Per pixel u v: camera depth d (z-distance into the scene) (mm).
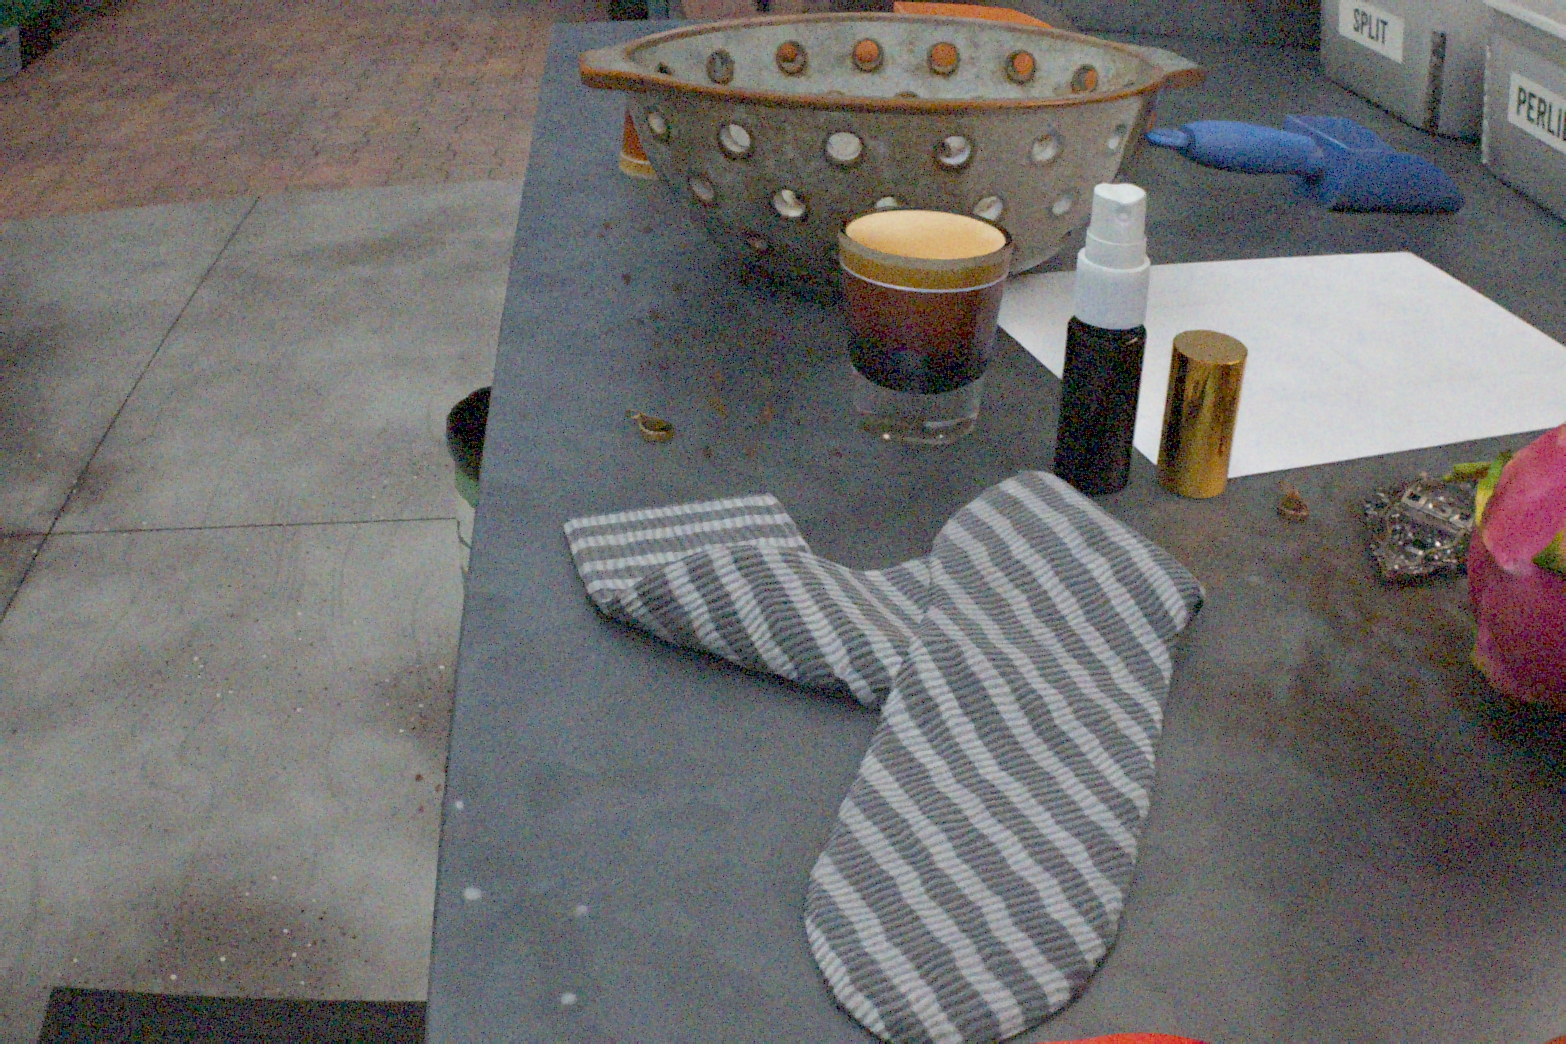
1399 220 670
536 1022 243
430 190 3621
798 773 306
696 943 262
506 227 3357
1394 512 402
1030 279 563
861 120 462
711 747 313
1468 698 328
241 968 1373
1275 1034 240
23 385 2595
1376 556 377
